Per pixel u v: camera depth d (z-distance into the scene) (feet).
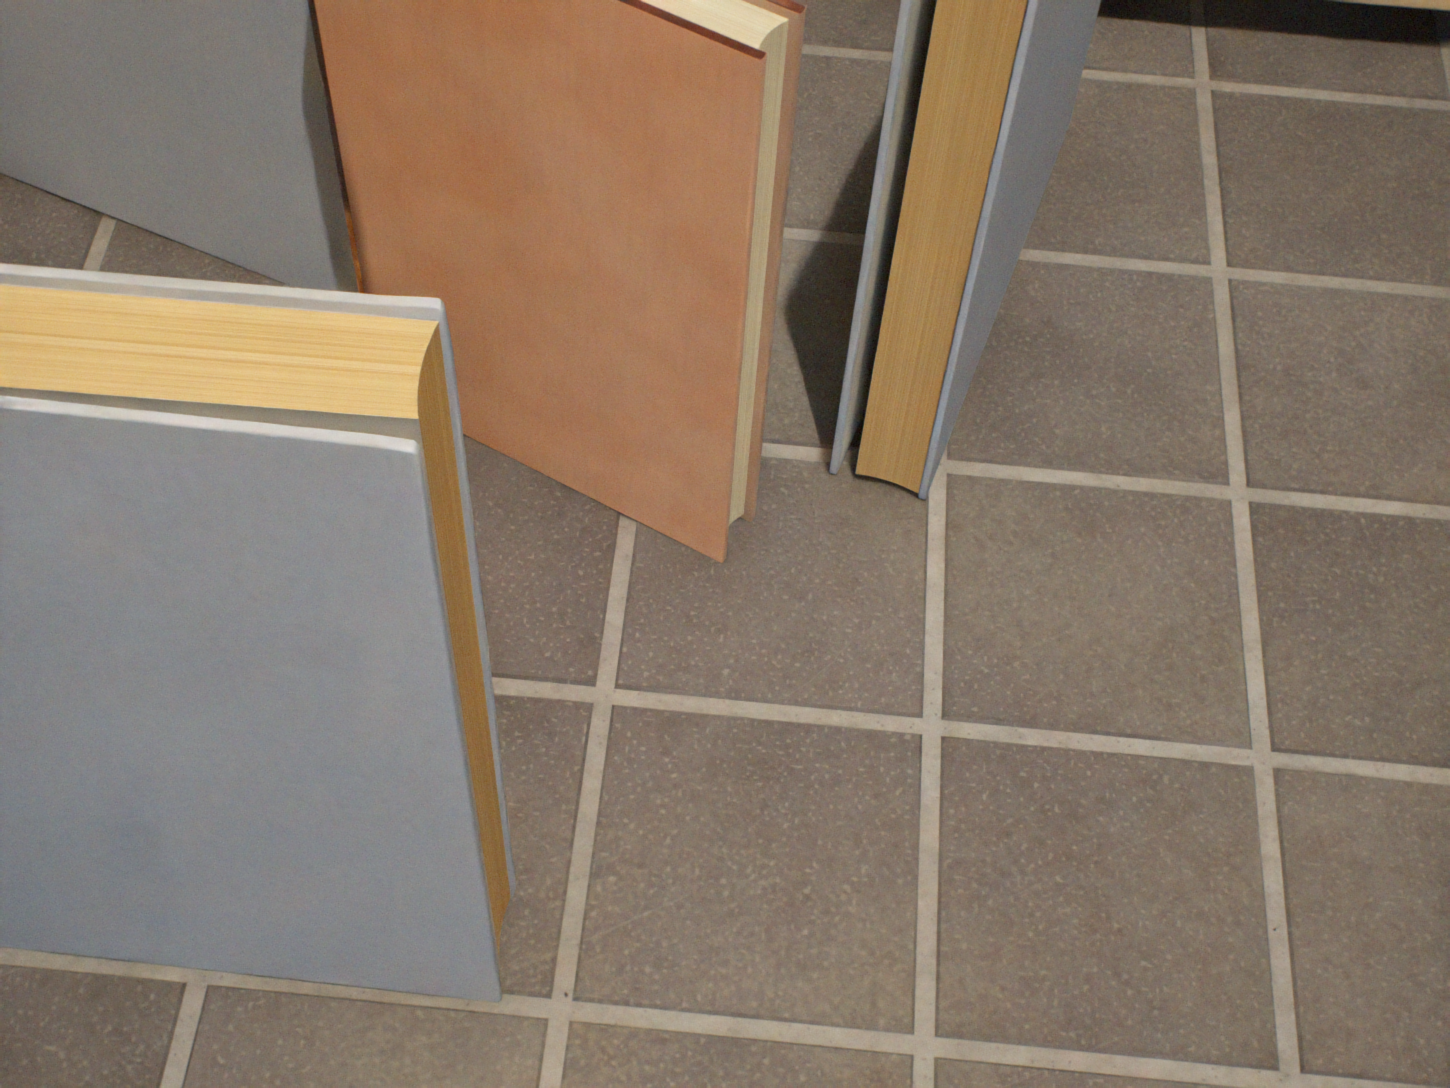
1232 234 2.571
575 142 1.799
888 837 2.041
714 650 2.167
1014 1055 1.913
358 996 1.924
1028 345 2.445
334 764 1.507
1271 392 2.415
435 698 1.398
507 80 1.783
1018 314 2.475
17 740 1.530
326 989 1.927
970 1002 1.939
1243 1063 1.913
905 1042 1.917
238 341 1.197
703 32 1.608
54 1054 1.875
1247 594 2.242
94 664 1.409
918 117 1.816
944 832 2.047
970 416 2.375
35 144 2.457
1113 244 2.553
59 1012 1.899
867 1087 1.885
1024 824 2.056
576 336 2.040
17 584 1.323
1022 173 2.112
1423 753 2.123
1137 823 2.061
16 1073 1.863
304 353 1.194
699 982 1.941
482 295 2.076
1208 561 2.262
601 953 1.955
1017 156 1.970
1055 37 1.950
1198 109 2.716
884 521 2.279
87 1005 1.904
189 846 1.672
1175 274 2.525
